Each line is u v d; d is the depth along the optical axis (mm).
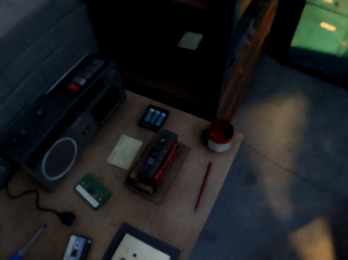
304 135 1763
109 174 715
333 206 1468
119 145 764
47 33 665
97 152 754
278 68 2144
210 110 895
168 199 674
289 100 1943
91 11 788
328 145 1713
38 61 677
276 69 2137
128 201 672
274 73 2109
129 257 576
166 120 813
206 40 929
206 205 663
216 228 1433
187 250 601
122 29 1003
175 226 634
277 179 1587
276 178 1591
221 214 1478
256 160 1665
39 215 647
